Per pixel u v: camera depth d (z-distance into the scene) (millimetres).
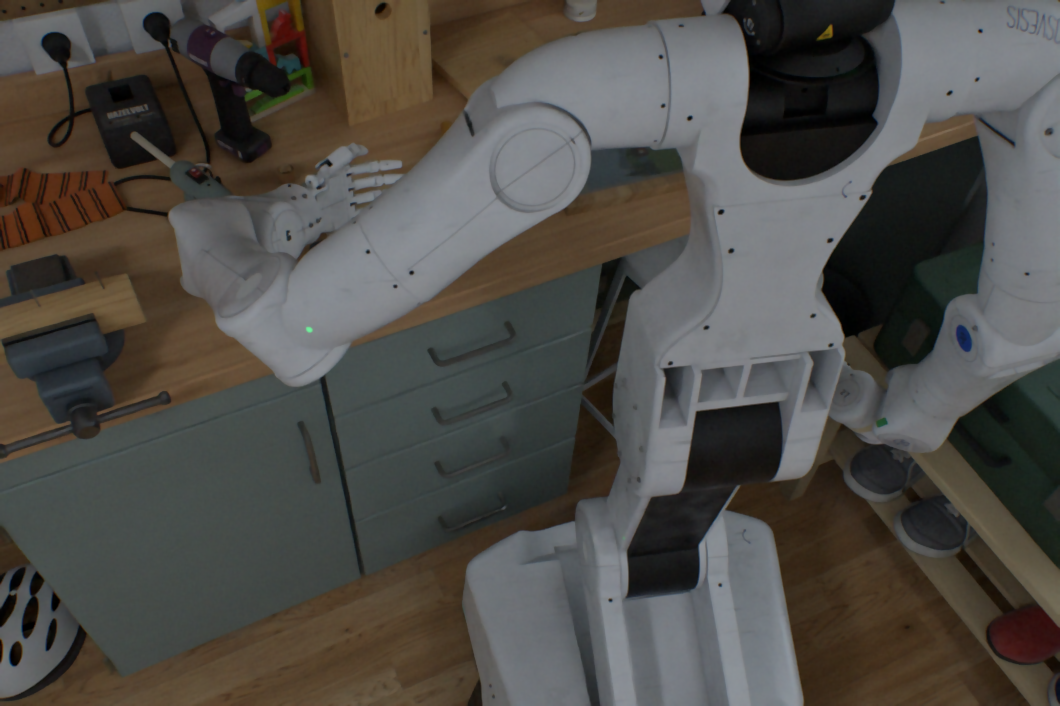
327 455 1577
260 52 1520
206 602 1757
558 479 2017
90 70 1555
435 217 776
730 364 1006
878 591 2081
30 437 1152
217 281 922
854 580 2094
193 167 1318
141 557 1562
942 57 792
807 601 2061
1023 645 1801
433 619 2008
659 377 987
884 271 2198
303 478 1597
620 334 2481
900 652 2003
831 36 783
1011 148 874
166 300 1358
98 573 1543
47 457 1296
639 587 1452
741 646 1604
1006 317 972
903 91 799
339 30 1457
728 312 950
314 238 1228
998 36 800
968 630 2038
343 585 2047
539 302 1519
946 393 1141
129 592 1622
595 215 1488
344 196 1294
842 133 829
